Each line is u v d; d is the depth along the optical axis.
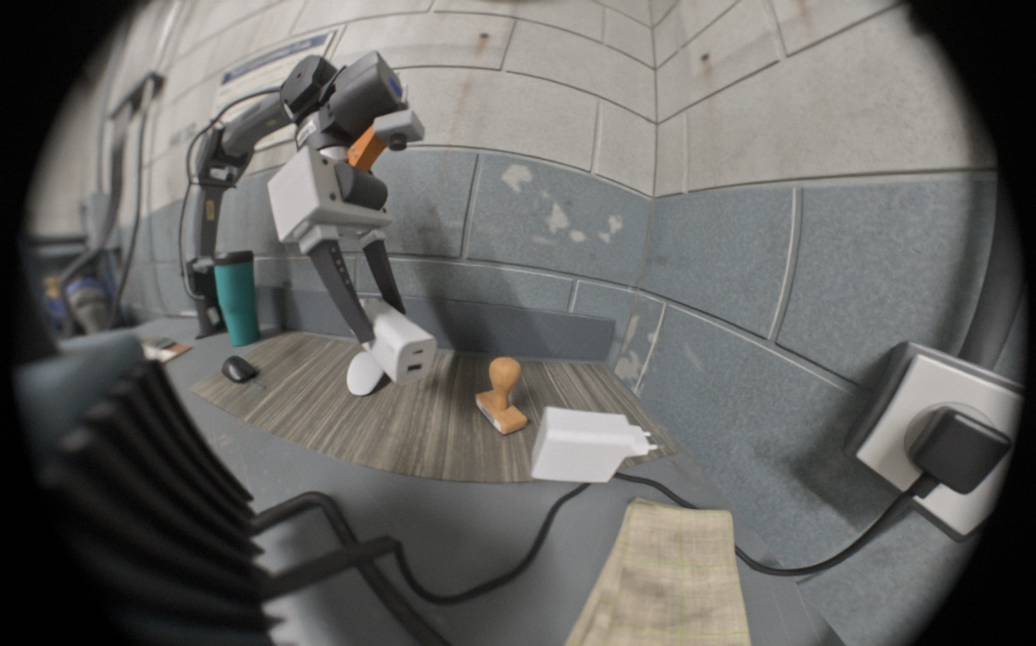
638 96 0.269
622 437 0.144
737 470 0.148
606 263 0.395
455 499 0.135
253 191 0.207
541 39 0.203
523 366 0.368
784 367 0.125
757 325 0.166
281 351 0.233
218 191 0.112
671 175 0.297
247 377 0.147
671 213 0.315
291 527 0.058
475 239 0.350
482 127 0.280
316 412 0.165
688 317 0.286
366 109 0.094
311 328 0.327
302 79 0.058
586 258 0.387
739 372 0.185
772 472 0.103
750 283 0.176
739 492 0.132
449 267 0.359
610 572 0.079
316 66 0.055
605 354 0.437
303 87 0.062
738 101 0.112
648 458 0.190
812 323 0.096
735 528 0.085
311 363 0.237
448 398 0.256
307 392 0.185
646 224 0.378
